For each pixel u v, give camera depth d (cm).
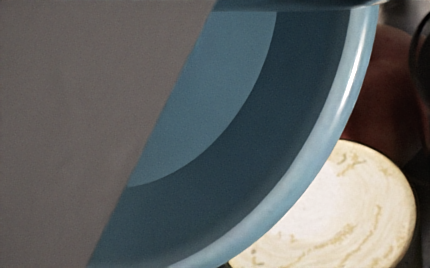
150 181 18.2
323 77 16.1
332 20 16.2
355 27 15.9
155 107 5.1
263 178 16.5
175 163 17.9
